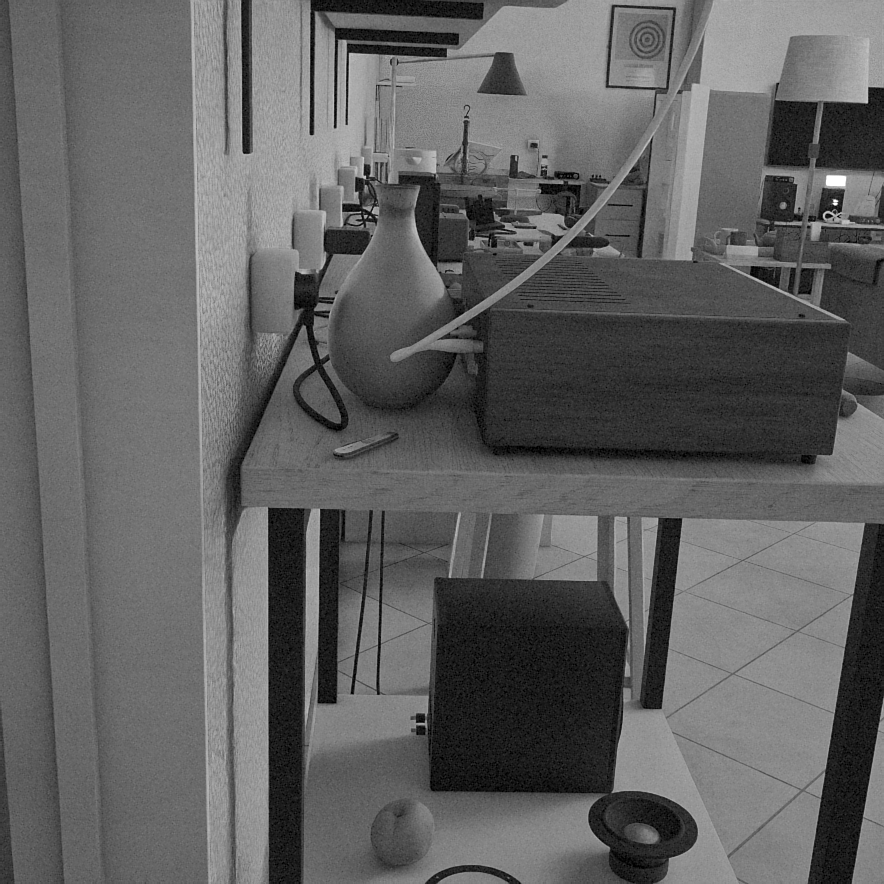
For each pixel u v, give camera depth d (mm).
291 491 904
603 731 1528
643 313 927
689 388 935
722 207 6835
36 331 737
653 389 934
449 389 1173
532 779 1545
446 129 7767
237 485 978
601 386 931
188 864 872
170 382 763
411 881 1364
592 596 1578
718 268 1242
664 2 7588
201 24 733
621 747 1676
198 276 750
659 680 1776
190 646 820
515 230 2837
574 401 934
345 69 2774
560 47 7644
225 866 973
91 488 782
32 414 765
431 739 1549
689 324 919
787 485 920
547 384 929
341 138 2673
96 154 719
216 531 864
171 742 841
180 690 829
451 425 1038
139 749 842
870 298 5029
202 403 781
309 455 930
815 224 5172
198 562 801
